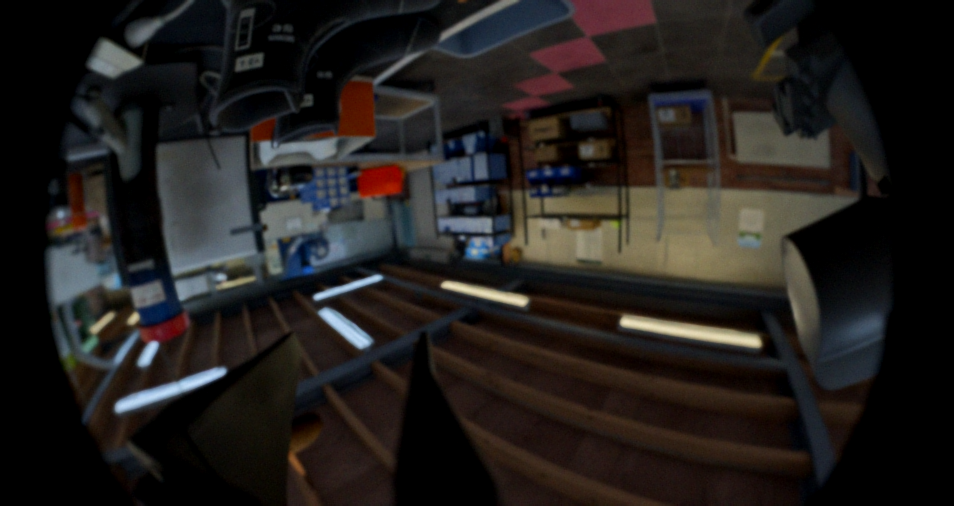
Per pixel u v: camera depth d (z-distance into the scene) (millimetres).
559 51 1730
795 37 658
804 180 1563
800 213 1811
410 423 58
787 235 67
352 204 5016
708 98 1869
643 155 3057
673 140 2736
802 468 549
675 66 1680
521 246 4875
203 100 387
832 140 1234
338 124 371
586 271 4113
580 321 3522
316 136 495
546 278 4558
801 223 1817
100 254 1096
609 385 2156
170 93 279
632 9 1060
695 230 2888
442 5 325
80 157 220
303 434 1122
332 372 2382
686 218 2947
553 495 1233
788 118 79
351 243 6600
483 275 5646
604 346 2750
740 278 2520
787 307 1998
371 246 7046
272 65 192
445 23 380
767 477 715
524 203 3696
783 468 656
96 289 2977
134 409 1124
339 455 1596
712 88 1939
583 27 1352
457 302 3960
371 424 1972
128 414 1048
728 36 1009
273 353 90
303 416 1190
